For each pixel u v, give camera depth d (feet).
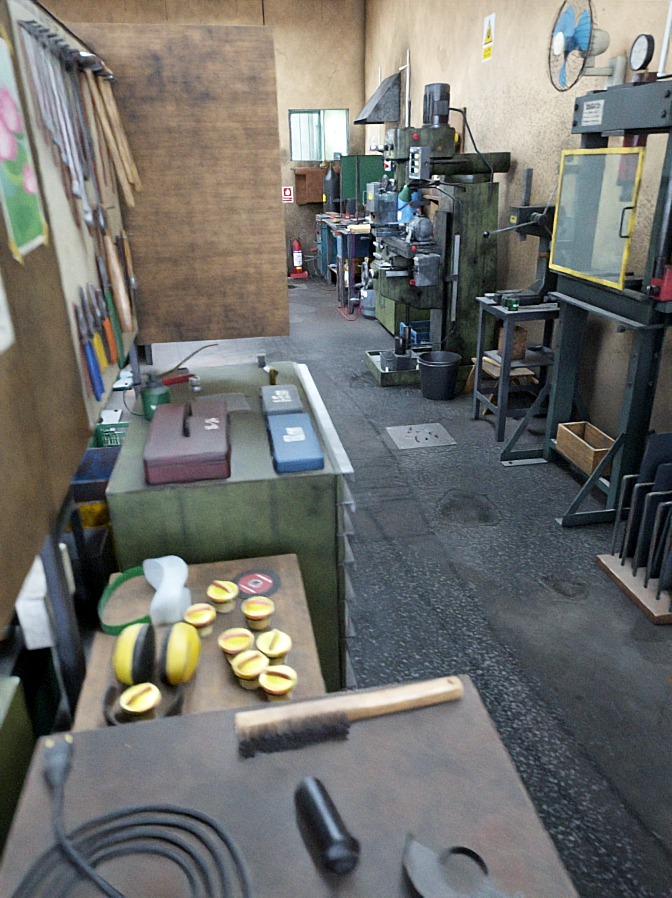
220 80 6.038
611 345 11.623
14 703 2.977
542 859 2.225
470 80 16.878
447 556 8.911
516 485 10.773
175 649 3.329
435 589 8.241
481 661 7.066
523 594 8.117
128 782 2.526
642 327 8.424
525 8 13.778
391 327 19.533
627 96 8.267
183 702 3.216
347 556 4.991
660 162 10.012
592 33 10.357
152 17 26.057
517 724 6.291
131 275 6.238
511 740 6.124
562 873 2.183
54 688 4.315
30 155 3.420
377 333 20.240
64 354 3.710
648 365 8.957
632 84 8.160
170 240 6.485
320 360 17.678
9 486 2.657
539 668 6.959
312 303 24.623
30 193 3.338
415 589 8.249
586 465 10.064
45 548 3.267
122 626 3.709
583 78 11.864
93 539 5.588
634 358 8.821
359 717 2.751
